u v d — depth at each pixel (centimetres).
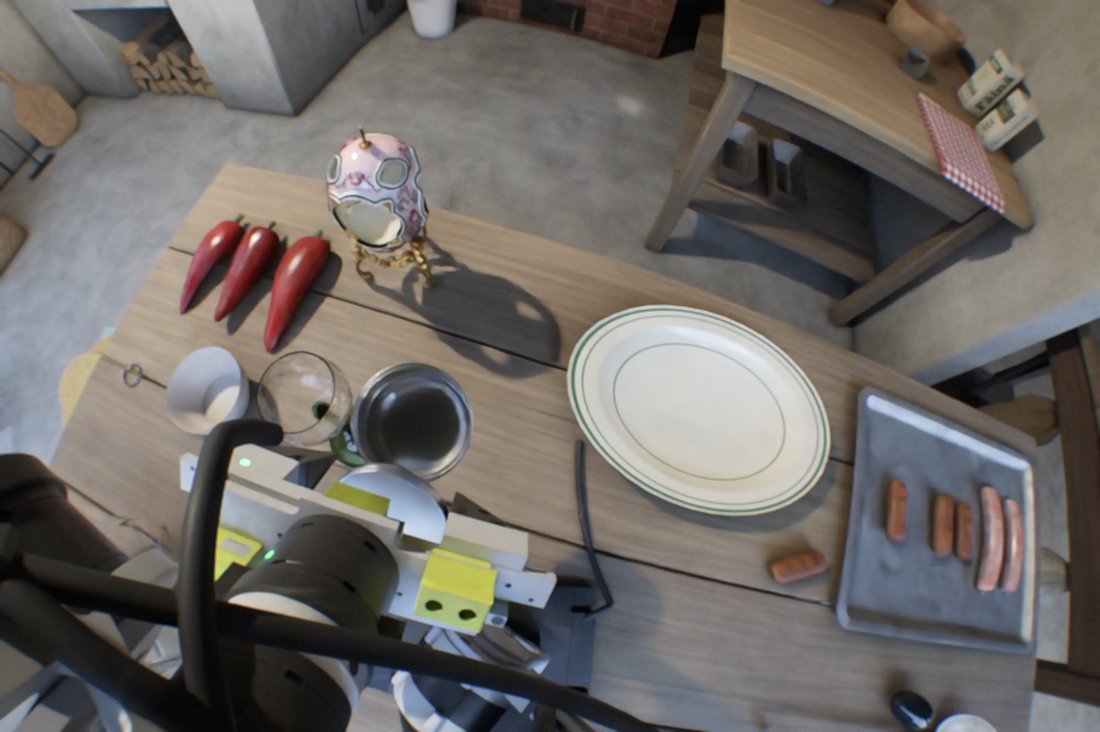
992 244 86.7
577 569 42.8
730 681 39.8
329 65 161.3
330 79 167.2
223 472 7.9
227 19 113.7
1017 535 45.0
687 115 145.9
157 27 145.6
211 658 5.9
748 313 54.6
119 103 158.8
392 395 30.0
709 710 38.6
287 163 149.3
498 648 25.3
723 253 151.6
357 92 165.4
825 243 131.9
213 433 8.3
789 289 149.8
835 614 42.8
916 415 50.6
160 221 136.8
